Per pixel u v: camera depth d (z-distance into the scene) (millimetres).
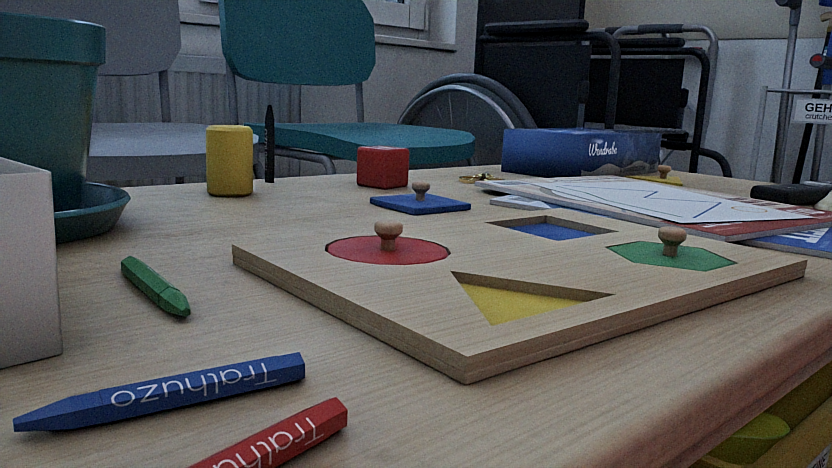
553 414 217
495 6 1844
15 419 183
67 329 268
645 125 2002
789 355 299
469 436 200
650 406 225
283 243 382
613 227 477
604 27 2662
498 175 840
